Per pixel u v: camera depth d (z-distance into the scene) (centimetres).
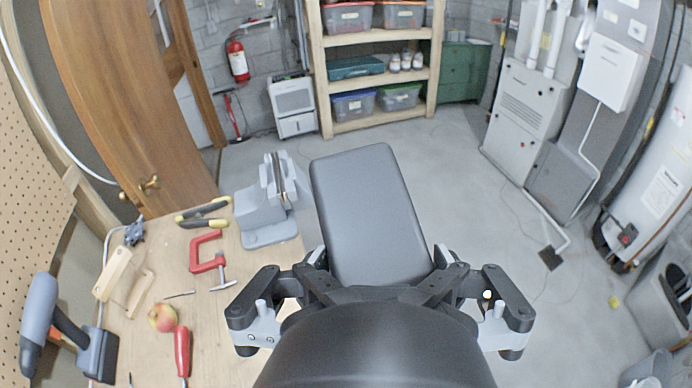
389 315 5.9
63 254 38.9
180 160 105.9
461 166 200.5
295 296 14.5
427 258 17.1
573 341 88.9
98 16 39.1
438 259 16.6
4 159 16.5
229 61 201.5
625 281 102.2
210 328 38.6
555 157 138.9
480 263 136.5
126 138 57.6
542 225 149.9
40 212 26.5
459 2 221.7
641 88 68.7
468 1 222.3
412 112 252.1
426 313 6.2
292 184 47.3
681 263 67.5
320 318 6.4
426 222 162.3
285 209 55.4
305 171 206.7
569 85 114.7
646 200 79.8
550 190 149.6
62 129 44.6
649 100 86.3
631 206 92.6
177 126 112.6
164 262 49.0
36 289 17.4
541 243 139.7
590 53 83.0
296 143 237.5
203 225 55.7
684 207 54.3
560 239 139.2
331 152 223.2
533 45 123.7
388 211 18.6
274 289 14.2
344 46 228.5
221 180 206.0
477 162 203.2
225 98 215.5
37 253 23.3
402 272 16.8
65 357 25.2
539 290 116.9
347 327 5.6
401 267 16.9
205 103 206.6
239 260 49.8
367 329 5.4
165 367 31.6
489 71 248.7
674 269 70.8
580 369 75.6
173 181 90.3
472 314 115.0
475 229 154.6
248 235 52.8
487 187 181.2
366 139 234.8
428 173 196.4
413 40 239.3
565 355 84.9
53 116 39.9
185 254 50.8
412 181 190.9
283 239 52.2
